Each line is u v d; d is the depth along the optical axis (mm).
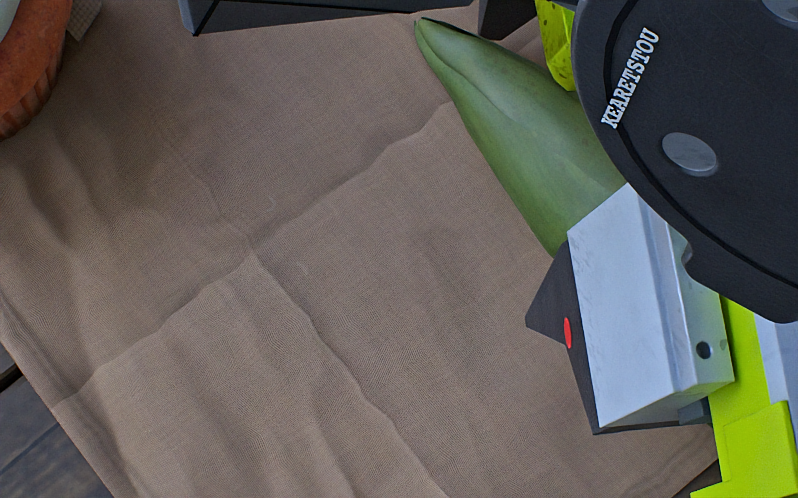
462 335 331
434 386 328
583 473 325
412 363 329
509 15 327
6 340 328
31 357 327
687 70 131
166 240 333
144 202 335
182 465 323
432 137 340
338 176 338
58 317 329
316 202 336
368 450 325
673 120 138
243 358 328
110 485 321
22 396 326
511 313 332
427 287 333
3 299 330
